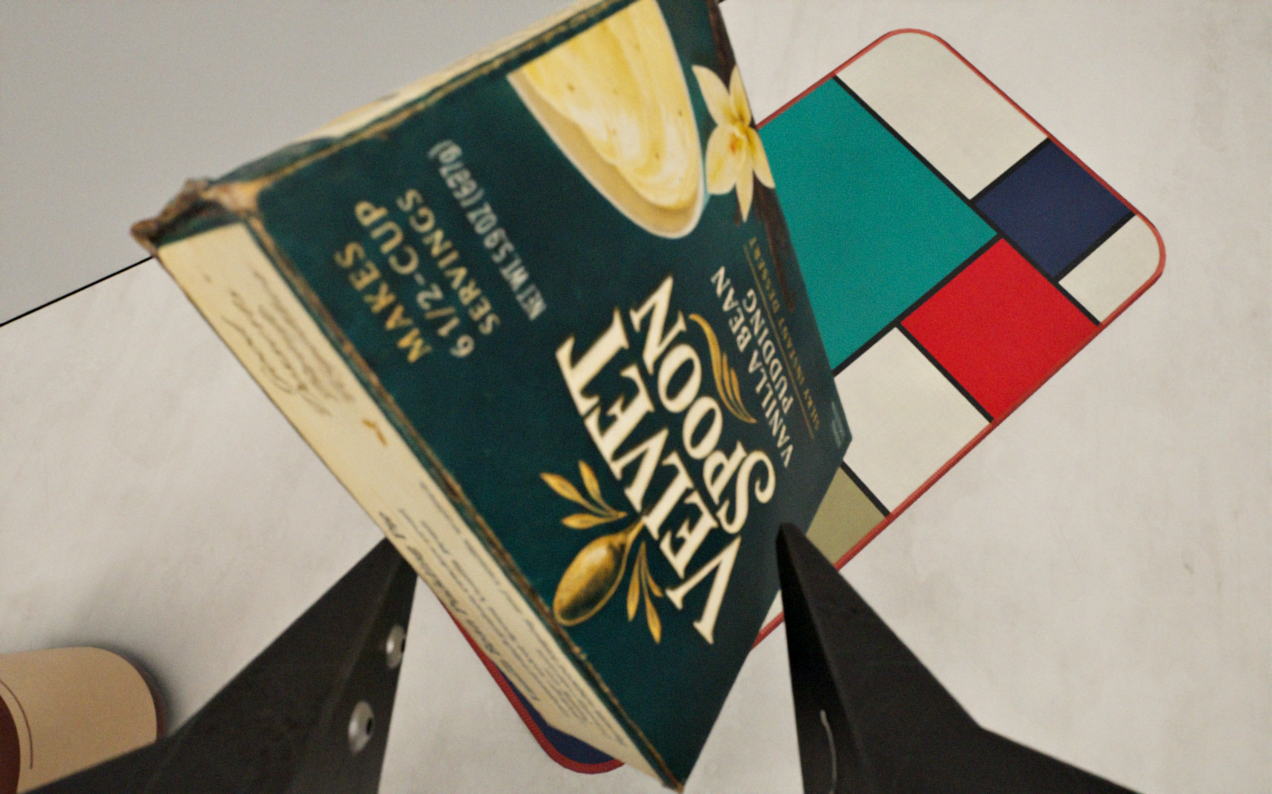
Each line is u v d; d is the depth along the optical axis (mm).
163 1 255
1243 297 359
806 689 102
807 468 141
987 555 318
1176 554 320
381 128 66
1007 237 365
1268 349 350
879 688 88
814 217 366
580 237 86
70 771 232
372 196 65
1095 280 358
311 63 308
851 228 365
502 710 296
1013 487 328
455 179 72
